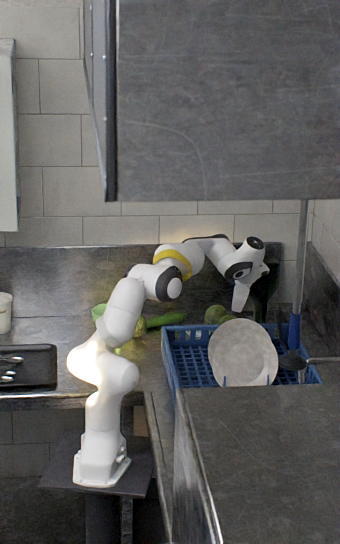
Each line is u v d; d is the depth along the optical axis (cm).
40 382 346.2
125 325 310.7
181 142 132.4
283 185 136.2
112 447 316.5
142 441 337.5
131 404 344.3
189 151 132.9
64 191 386.1
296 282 272.2
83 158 382.2
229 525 190.7
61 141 378.8
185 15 126.4
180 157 133.1
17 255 391.5
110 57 127.2
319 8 128.0
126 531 367.0
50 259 393.6
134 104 129.8
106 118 130.2
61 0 360.0
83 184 386.0
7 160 343.5
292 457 213.3
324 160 135.6
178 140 132.2
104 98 136.2
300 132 133.7
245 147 133.6
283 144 134.1
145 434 430.3
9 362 363.7
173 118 131.0
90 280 398.9
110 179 133.1
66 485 312.7
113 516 329.2
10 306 385.8
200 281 404.5
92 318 402.0
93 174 385.0
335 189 137.3
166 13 126.0
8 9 359.2
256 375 342.8
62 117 375.5
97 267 397.2
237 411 230.9
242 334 341.3
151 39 127.0
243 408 232.2
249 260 348.7
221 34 127.8
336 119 133.7
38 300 399.5
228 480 204.6
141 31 126.5
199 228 398.1
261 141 133.6
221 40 128.0
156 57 127.9
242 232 400.9
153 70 128.4
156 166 133.2
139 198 134.6
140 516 429.8
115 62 127.6
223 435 220.9
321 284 383.4
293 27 128.5
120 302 311.1
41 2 359.5
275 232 402.5
